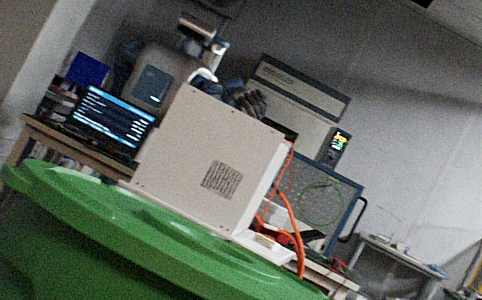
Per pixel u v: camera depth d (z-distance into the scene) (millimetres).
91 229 1794
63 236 1832
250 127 3961
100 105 5276
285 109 10725
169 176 3940
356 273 12011
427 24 12093
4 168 1941
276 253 4223
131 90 6245
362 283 12015
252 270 2021
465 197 12111
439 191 12089
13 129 5863
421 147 12078
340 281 4955
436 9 11402
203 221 3945
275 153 3966
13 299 1874
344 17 12022
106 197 2096
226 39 11920
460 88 12117
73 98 8033
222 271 1825
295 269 4972
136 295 1786
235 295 1786
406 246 11907
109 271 1794
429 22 12093
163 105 6200
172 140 3943
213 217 3948
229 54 11921
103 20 10177
